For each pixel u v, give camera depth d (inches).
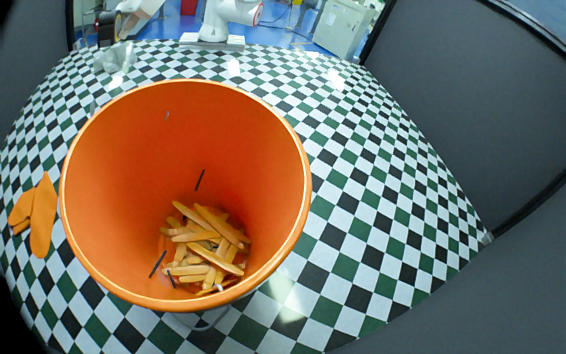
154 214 11.76
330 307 13.91
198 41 31.07
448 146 33.79
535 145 20.16
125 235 7.62
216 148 12.38
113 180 7.39
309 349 11.01
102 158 6.47
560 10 51.60
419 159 32.42
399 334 9.81
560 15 55.77
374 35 47.01
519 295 5.21
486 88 26.72
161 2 9.55
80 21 58.11
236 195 14.38
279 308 12.71
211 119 11.12
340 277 16.01
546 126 18.46
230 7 28.61
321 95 34.68
